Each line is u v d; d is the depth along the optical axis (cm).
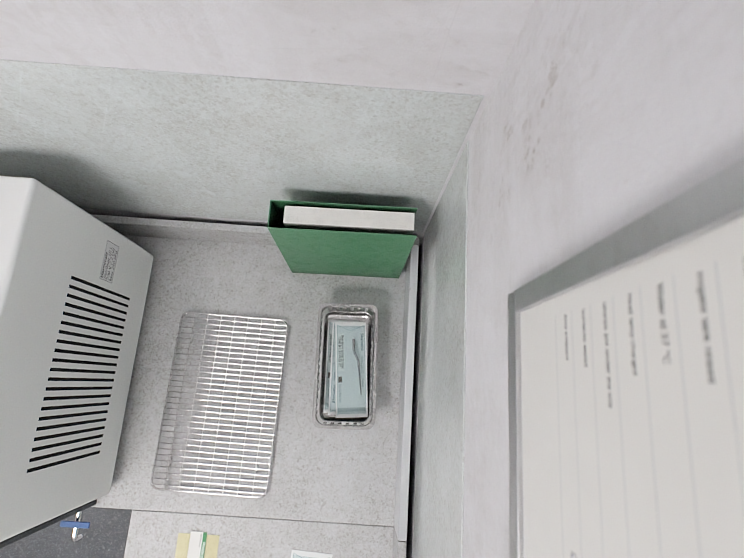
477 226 54.8
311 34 45.7
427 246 94.9
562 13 33.7
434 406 73.7
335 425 93.1
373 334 104.4
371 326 103.2
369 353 102.8
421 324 95.6
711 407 16.1
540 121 36.6
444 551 59.2
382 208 78.7
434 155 67.3
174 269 106.7
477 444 48.2
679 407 17.7
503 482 39.4
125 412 99.0
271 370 101.9
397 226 77.7
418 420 90.2
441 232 78.8
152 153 72.6
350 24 44.1
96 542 173.2
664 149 20.9
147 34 47.2
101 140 69.5
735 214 15.2
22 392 66.0
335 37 45.9
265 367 102.0
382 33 44.9
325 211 77.9
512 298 36.7
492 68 48.7
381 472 97.6
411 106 55.9
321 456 98.0
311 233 78.3
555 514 27.5
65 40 48.9
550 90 35.0
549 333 30.1
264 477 96.7
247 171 76.7
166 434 98.1
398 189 79.7
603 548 22.2
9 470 64.6
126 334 94.5
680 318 18.0
